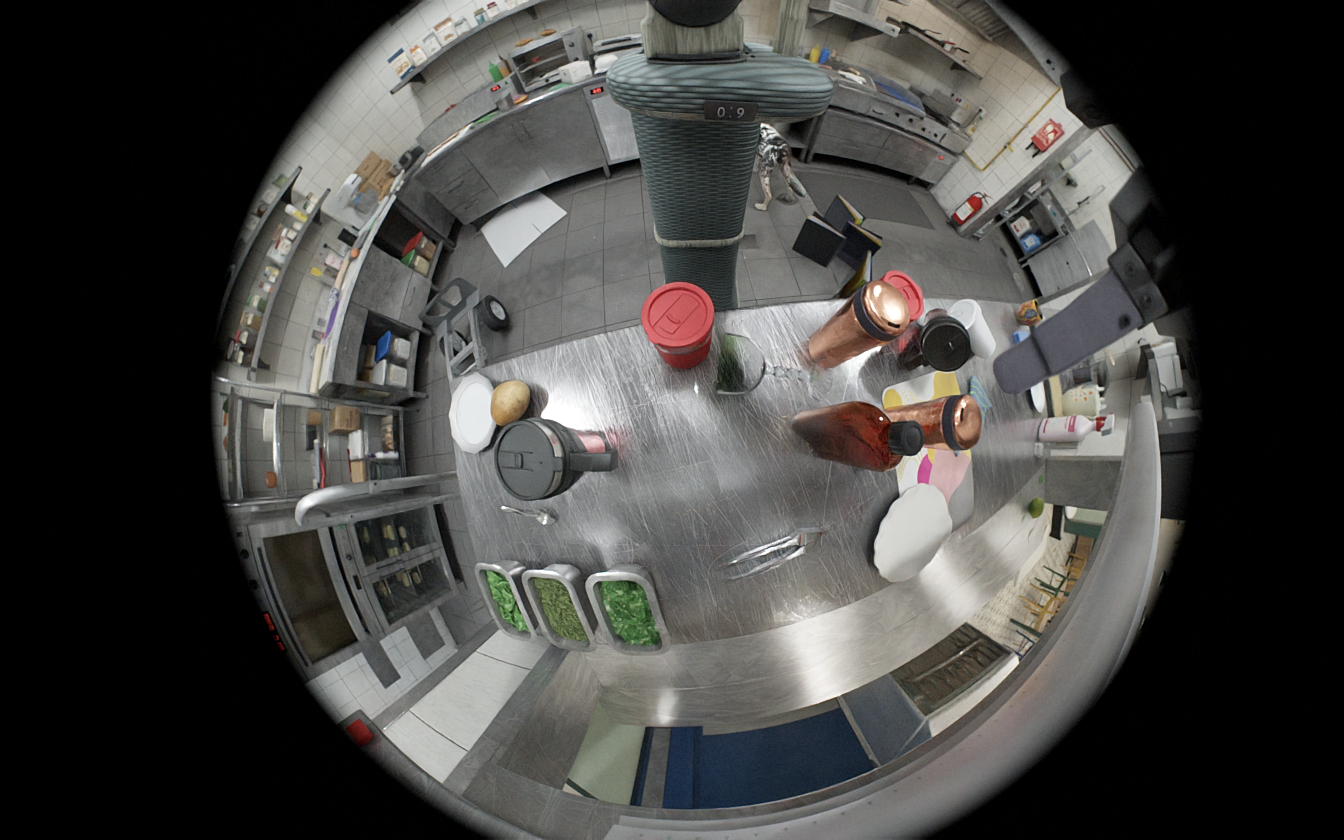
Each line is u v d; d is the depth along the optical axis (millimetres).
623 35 516
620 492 362
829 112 1009
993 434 379
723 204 511
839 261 1429
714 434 376
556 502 357
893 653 306
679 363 340
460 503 1173
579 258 1409
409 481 400
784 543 335
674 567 346
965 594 321
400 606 500
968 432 203
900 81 752
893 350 399
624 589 292
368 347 850
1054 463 329
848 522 358
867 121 1014
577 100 772
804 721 714
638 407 380
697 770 448
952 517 352
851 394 387
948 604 320
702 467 369
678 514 359
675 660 316
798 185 1182
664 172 408
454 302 1377
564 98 724
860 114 1017
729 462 371
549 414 376
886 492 364
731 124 294
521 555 339
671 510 360
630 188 1506
